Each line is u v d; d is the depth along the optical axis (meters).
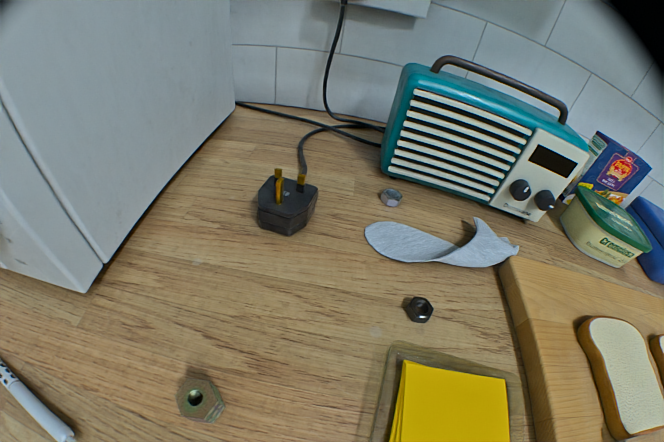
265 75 0.386
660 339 0.172
